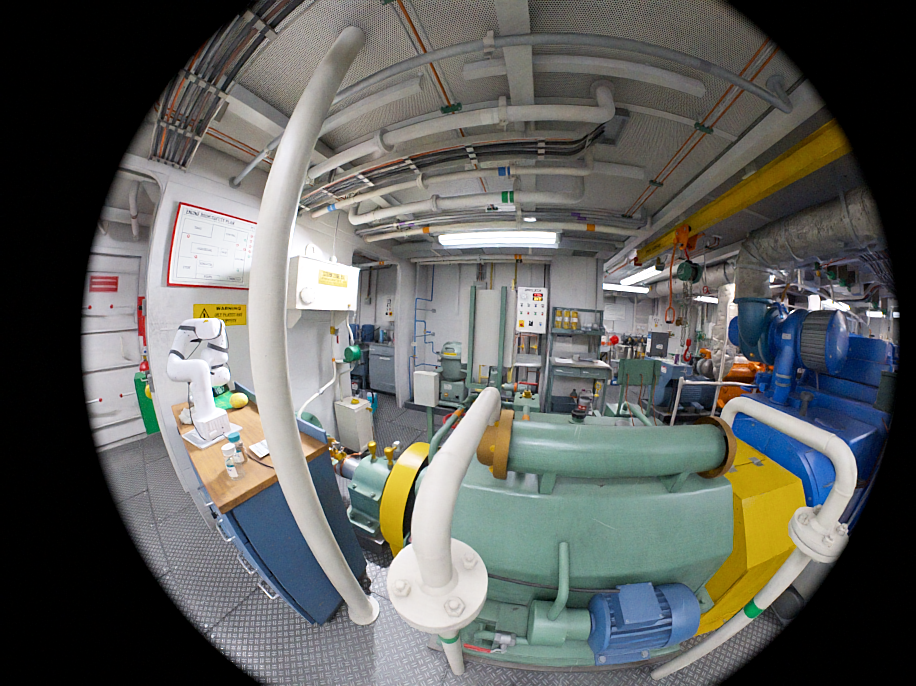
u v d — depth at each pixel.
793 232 0.491
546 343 3.031
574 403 2.456
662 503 0.448
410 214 1.729
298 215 1.112
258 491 0.318
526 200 1.158
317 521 0.388
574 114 0.511
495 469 0.505
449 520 0.196
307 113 0.267
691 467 0.419
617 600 0.296
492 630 0.429
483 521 0.516
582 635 0.261
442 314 3.342
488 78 0.509
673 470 0.434
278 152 0.265
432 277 3.211
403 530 0.778
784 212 0.595
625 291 3.948
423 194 1.433
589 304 2.655
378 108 0.605
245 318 0.870
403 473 0.855
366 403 1.742
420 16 0.239
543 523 0.493
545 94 0.564
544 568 0.417
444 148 0.758
